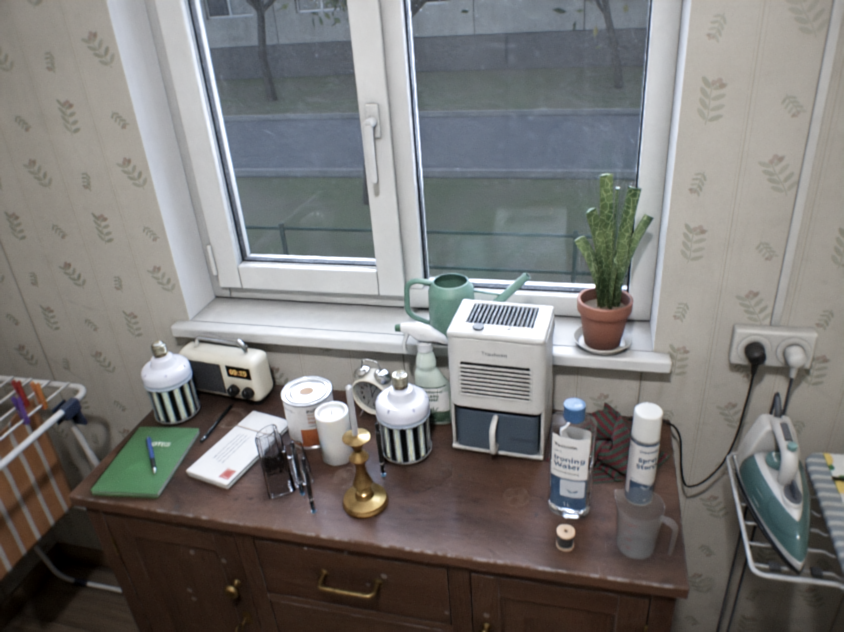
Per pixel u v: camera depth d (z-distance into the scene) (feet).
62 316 5.715
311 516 4.074
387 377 4.690
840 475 4.039
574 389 4.798
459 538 3.840
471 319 4.217
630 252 4.344
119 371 5.869
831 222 3.814
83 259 5.341
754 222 3.923
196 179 5.098
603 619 3.799
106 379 5.962
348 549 3.926
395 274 5.075
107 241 5.190
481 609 3.982
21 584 6.984
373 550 3.873
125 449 4.716
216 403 5.220
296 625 4.543
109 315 5.570
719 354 4.389
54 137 4.841
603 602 3.701
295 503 4.183
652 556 3.625
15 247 5.463
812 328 4.117
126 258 5.226
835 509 3.816
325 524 4.008
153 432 4.873
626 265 4.383
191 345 5.214
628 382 4.661
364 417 4.930
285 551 4.171
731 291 4.162
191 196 5.269
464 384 4.220
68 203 5.104
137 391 5.936
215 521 4.109
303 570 4.221
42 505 5.354
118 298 5.452
